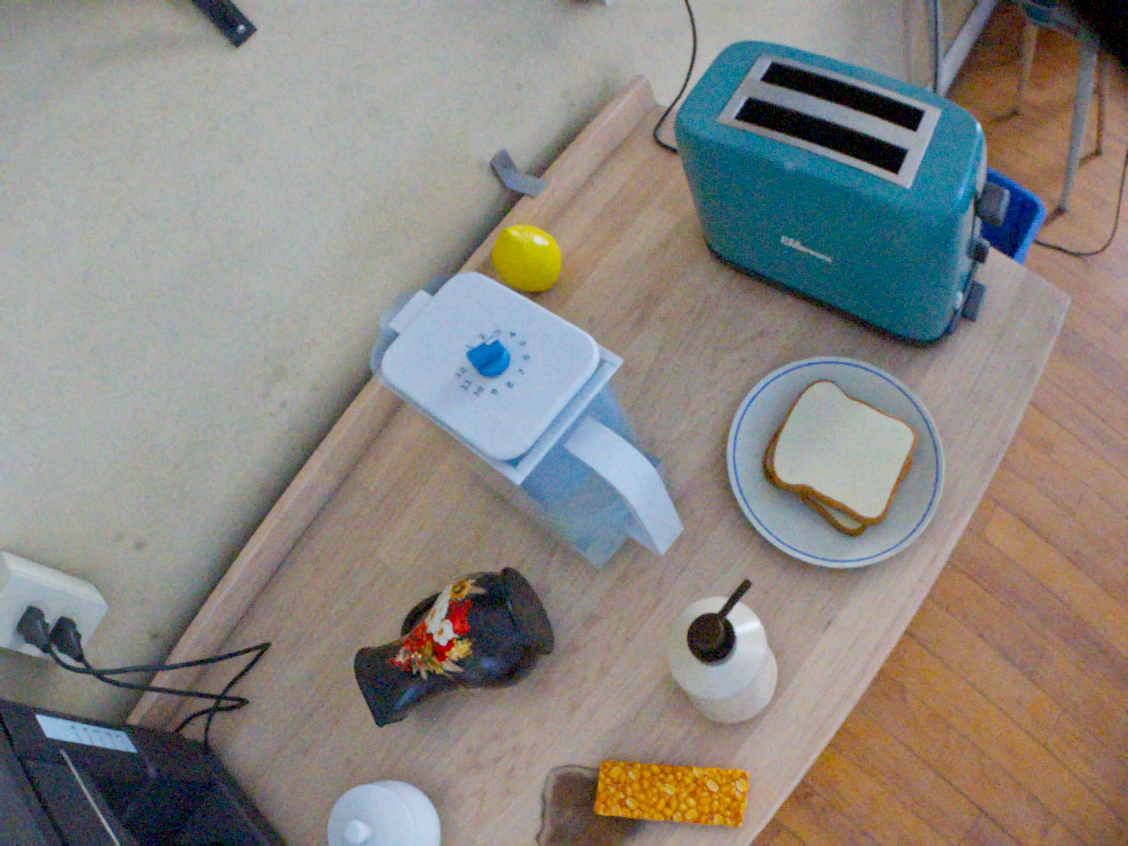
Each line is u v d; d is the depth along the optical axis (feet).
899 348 1.963
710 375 2.210
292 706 2.556
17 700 2.378
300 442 2.648
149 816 2.318
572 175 2.500
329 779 2.435
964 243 1.524
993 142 4.449
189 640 2.618
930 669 4.133
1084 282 3.968
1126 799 3.299
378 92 1.961
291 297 2.254
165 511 2.410
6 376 1.754
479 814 2.205
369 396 2.536
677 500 2.173
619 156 2.537
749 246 2.029
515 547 2.353
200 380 2.212
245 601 2.690
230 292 2.095
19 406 1.833
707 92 1.737
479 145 2.337
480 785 2.225
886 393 1.920
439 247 2.523
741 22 2.710
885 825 4.046
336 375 2.577
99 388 1.984
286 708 2.564
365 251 2.330
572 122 2.528
